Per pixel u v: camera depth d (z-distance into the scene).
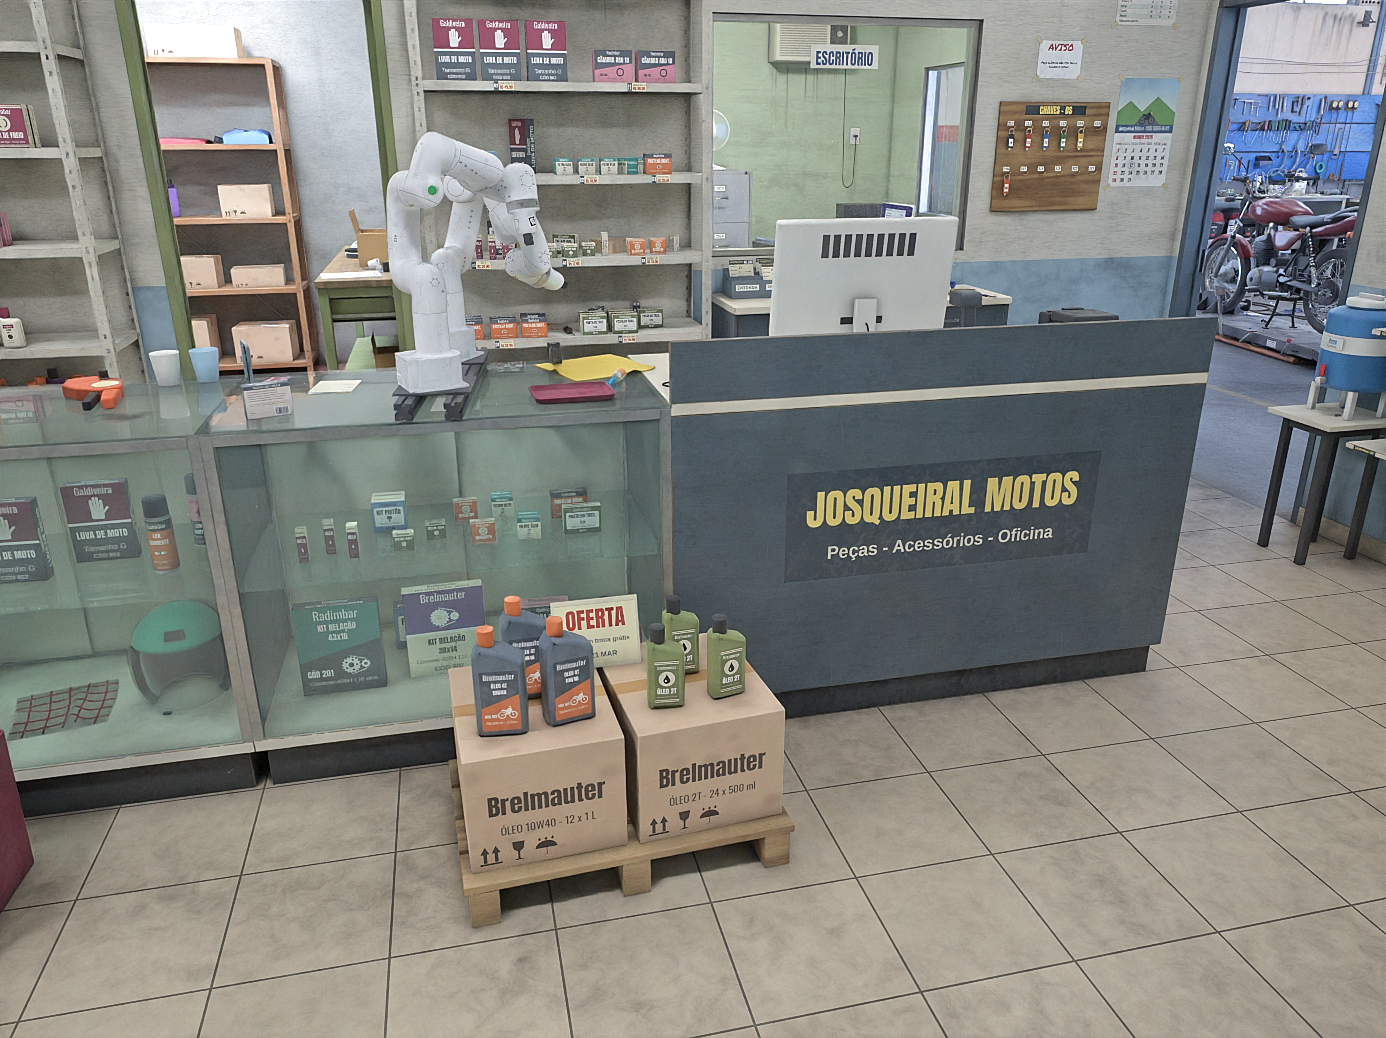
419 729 2.571
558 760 2.064
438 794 2.525
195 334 6.758
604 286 4.288
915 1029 1.857
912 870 2.261
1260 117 11.126
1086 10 4.384
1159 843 2.347
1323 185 11.666
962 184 4.551
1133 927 2.097
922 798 2.508
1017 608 2.885
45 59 3.267
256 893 2.193
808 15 4.154
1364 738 2.757
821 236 2.603
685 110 4.123
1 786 2.153
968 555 2.784
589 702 2.136
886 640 2.816
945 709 2.899
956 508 2.723
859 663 2.821
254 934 2.080
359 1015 1.888
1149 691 2.993
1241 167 11.279
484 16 3.837
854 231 2.618
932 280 2.735
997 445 2.687
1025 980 1.965
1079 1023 1.869
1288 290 7.644
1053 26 4.374
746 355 2.437
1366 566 3.867
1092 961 2.010
